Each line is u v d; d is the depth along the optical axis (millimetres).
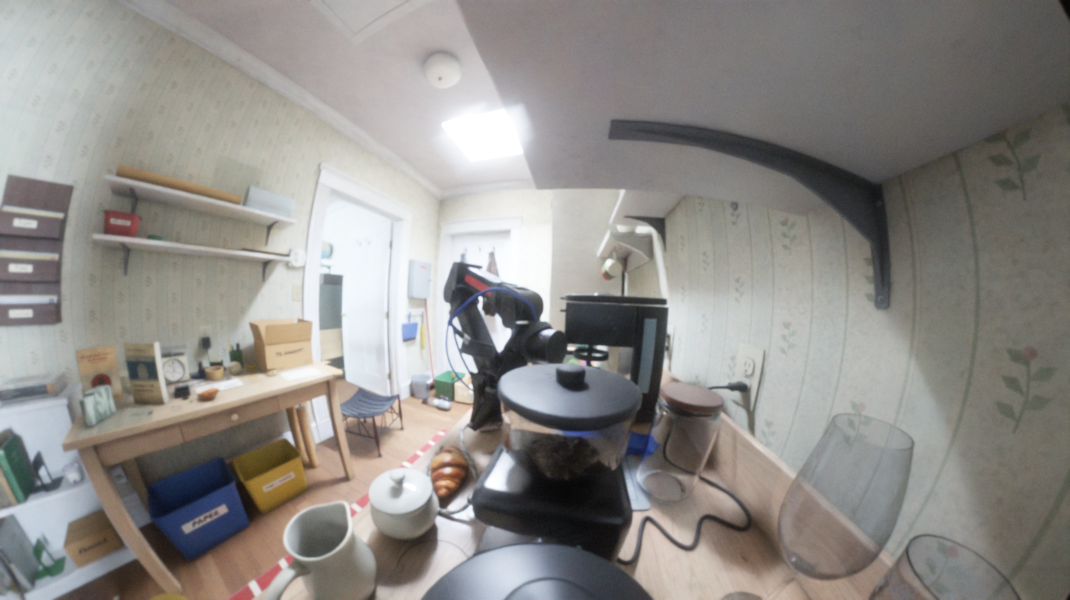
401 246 2228
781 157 98
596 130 144
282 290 1064
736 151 111
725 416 295
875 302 73
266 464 721
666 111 108
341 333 2566
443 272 2830
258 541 369
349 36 572
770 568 78
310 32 458
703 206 441
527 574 57
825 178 84
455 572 56
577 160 191
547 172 219
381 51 738
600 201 1433
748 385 272
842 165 67
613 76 91
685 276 570
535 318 404
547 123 143
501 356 394
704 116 100
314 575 70
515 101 122
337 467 1061
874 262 72
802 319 177
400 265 2240
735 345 331
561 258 1513
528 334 379
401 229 2218
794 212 166
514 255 2589
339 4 381
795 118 63
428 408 2173
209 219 550
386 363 2259
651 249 861
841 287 116
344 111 1133
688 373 514
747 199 183
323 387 940
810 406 144
